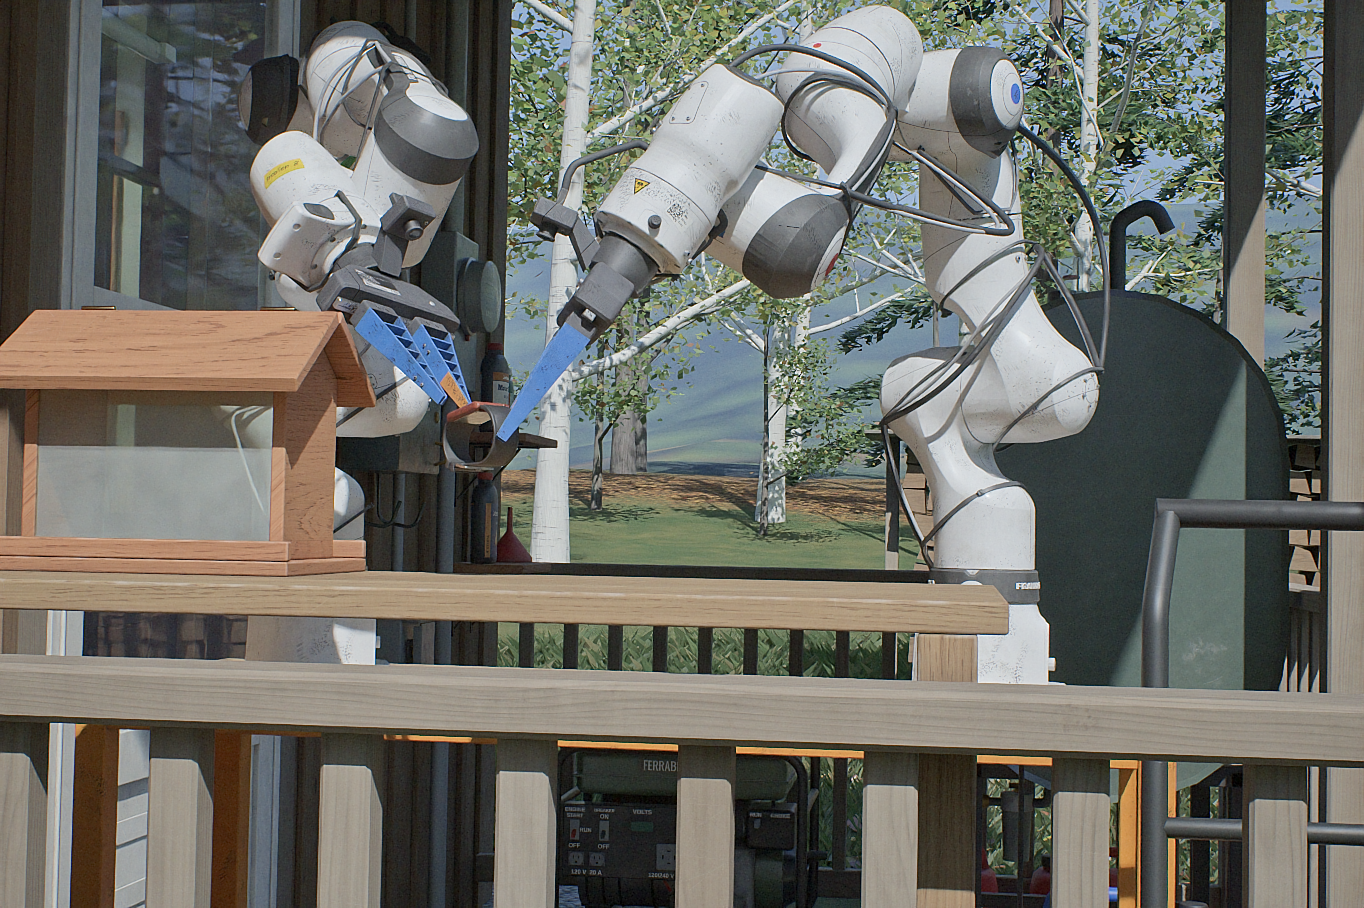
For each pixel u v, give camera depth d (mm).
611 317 1548
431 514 4573
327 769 1248
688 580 1641
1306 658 3855
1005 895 4403
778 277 1675
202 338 1591
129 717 1240
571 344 1556
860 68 1838
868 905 1197
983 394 2064
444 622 4472
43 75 2571
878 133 1802
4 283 2495
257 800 3406
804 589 1453
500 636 10975
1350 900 3406
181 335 1598
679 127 1610
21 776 1276
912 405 2094
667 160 1604
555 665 9849
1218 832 1752
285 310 1636
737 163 1616
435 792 4456
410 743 4422
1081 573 3757
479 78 4913
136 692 1240
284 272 1722
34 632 2568
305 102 2139
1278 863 1164
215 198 3537
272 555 1520
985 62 1938
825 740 1178
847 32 1867
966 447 2112
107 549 1537
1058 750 1159
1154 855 1755
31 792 1282
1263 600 3708
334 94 1989
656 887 4608
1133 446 3753
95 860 2072
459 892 4824
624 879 4615
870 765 1200
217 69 3203
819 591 1412
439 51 4530
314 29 3695
